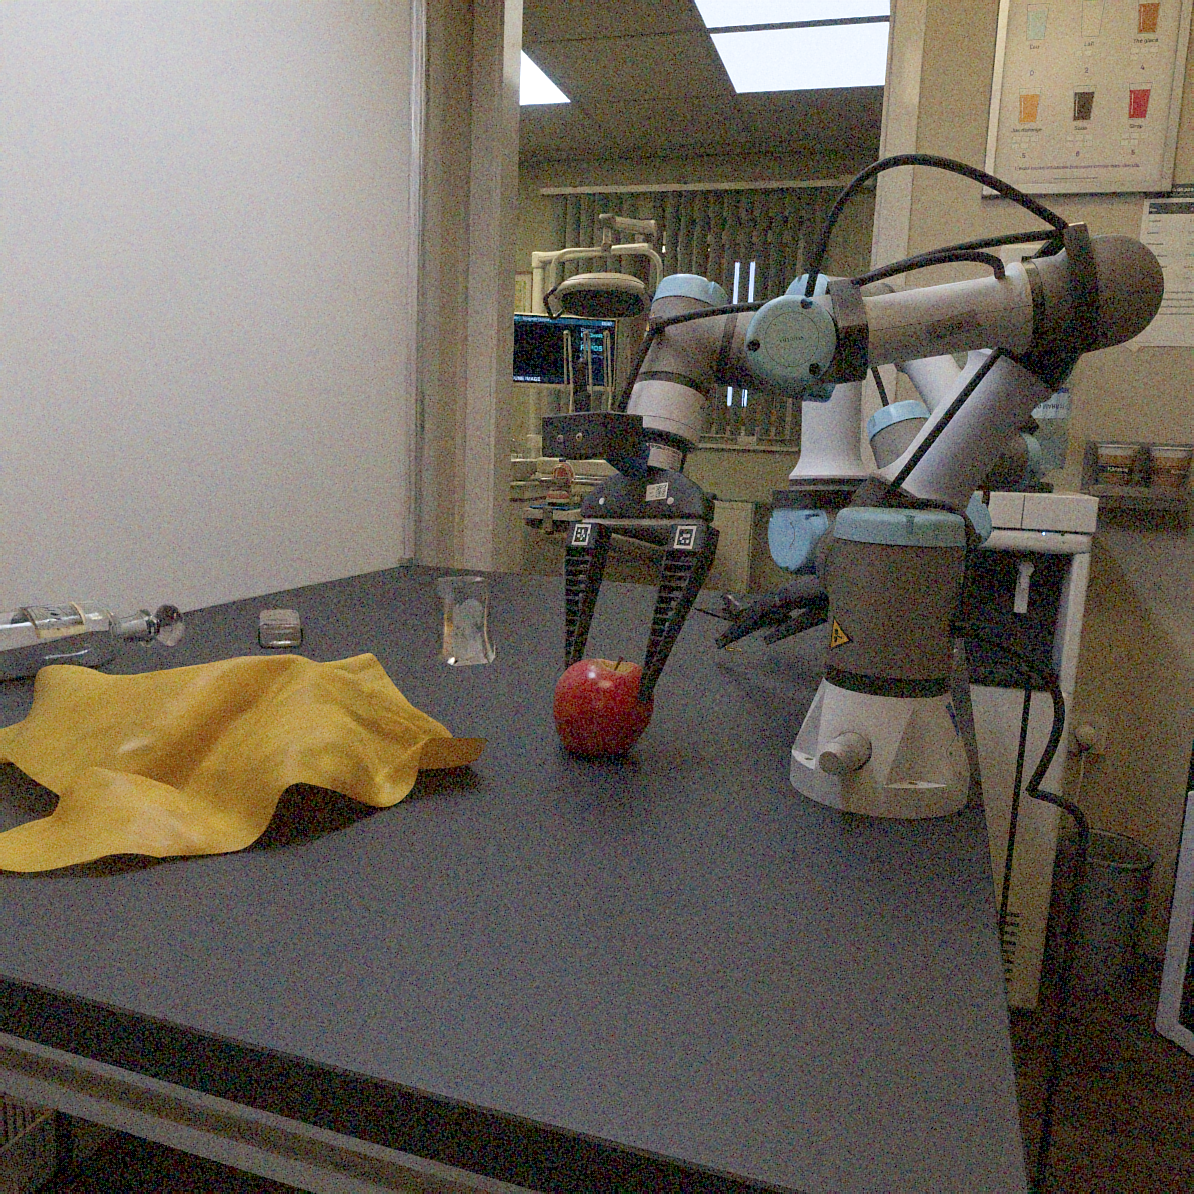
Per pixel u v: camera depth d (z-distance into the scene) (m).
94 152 1.109
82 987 0.440
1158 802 2.016
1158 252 1.879
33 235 1.045
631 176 5.190
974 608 1.844
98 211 1.122
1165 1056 1.713
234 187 1.329
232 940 0.486
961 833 0.661
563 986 0.458
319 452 1.566
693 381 0.810
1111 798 2.040
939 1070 0.407
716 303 0.822
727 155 5.040
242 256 1.356
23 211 1.032
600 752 0.775
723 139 4.789
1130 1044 1.745
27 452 1.063
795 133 4.648
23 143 1.024
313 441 1.548
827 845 0.632
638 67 3.900
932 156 0.661
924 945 0.509
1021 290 0.678
